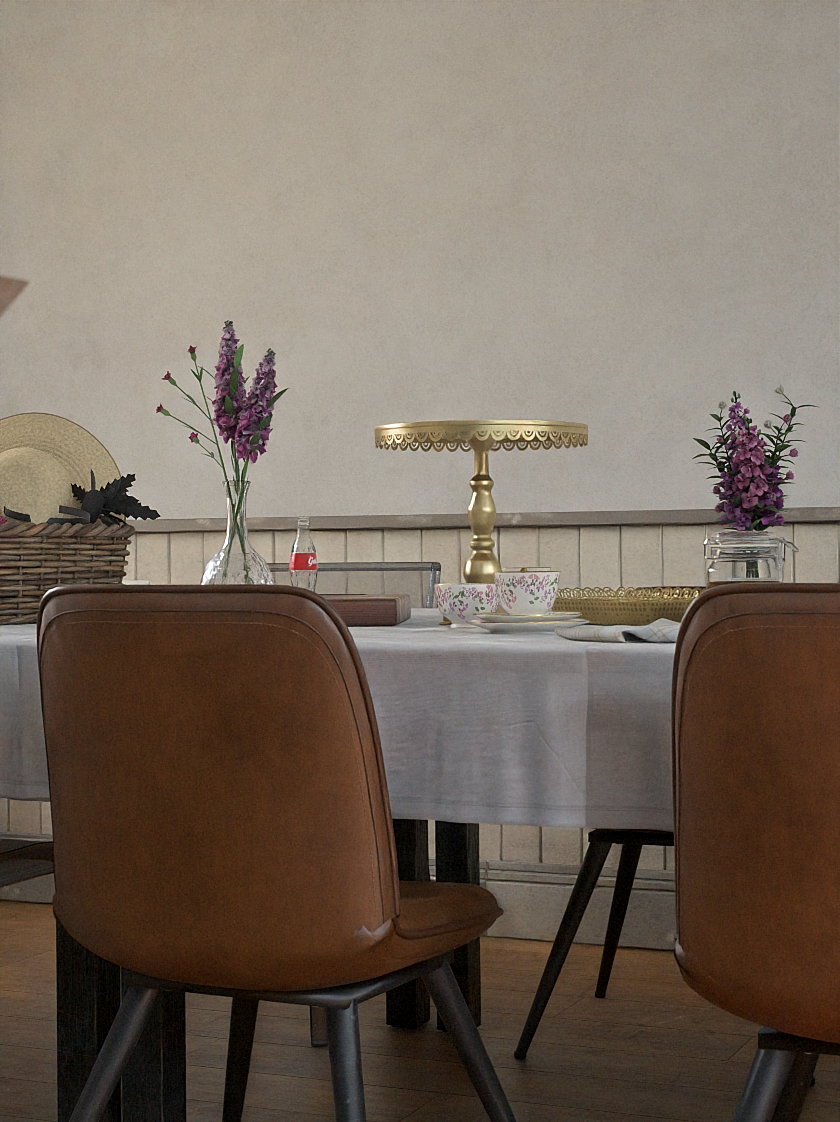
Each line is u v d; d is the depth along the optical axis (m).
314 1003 2.153
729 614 1.841
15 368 4.925
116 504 3.229
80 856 2.181
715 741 1.867
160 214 4.750
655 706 2.118
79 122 4.841
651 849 4.219
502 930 4.340
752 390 4.166
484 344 4.412
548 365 4.351
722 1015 3.602
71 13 4.847
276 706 2.040
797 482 4.129
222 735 2.064
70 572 3.278
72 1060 2.571
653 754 2.122
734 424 2.875
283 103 4.612
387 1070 3.239
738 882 1.866
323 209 4.572
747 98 4.165
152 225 4.760
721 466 2.864
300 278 4.598
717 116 4.191
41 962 4.131
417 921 2.147
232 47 4.666
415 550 4.437
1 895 4.880
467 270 4.427
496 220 4.398
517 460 4.383
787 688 1.817
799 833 1.826
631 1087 3.124
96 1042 2.558
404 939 2.098
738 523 2.845
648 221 4.255
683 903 1.928
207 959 2.104
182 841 2.097
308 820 2.049
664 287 4.242
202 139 4.701
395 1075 3.208
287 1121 2.954
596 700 2.148
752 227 4.163
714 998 1.923
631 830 3.258
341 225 4.554
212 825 2.078
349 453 4.551
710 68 4.197
